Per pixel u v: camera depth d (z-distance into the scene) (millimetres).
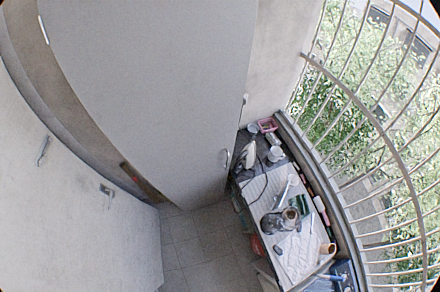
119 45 192
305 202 733
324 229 656
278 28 506
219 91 383
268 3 392
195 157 623
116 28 163
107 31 158
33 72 199
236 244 1334
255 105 930
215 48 276
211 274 1143
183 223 1454
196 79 329
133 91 287
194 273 1143
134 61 234
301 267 545
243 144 1021
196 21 213
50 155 301
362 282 308
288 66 724
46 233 194
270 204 774
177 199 1025
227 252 1285
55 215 269
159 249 1219
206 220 1483
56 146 336
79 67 177
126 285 515
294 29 518
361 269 371
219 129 523
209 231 1415
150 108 346
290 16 453
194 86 343
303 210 706
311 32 539
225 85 373
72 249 289
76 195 419
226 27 240
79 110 478
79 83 202
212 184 997
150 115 364
